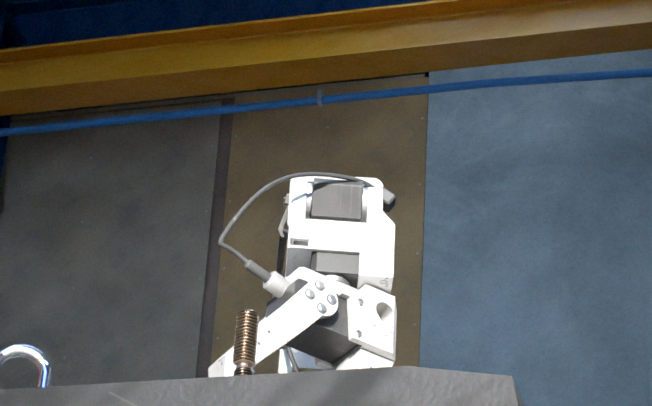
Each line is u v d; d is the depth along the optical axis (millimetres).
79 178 7888
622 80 7416
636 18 6991
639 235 7069
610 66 7461
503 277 7131
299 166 7618
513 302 7069
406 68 7213
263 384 883
